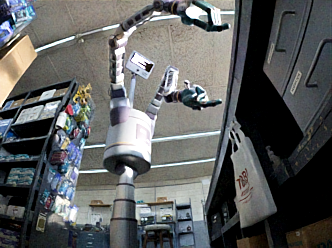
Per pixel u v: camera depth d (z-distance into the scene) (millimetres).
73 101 2294
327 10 245
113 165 1248
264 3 522
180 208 5214
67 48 2214
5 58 1123
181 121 3613
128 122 1307
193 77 2804
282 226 521
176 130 3827
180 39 2294
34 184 1383
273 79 553
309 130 378
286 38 426
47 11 1743
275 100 894
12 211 1218
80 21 1948
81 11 1848
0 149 1750
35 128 2077
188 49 2418
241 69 676
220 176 1440
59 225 1588
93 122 3469
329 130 306
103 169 4934
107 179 5622
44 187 1512
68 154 1788
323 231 360
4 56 1111
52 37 2040
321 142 336
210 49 2429
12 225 1486
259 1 447
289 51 428
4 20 965
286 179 476
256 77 794
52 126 1811
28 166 1710
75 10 1822
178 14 786
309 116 391
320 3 257
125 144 1185
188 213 4796
